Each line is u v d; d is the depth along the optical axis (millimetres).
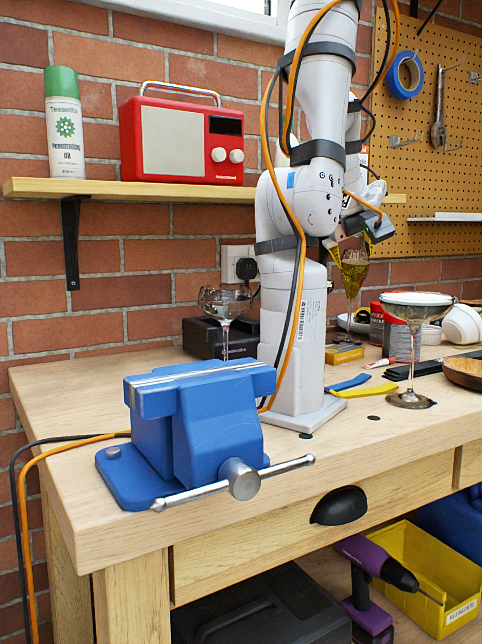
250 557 618
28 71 880
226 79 1072
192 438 428
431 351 1056
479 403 745
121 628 528
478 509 1207
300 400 665
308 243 634
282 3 1157
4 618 1023
